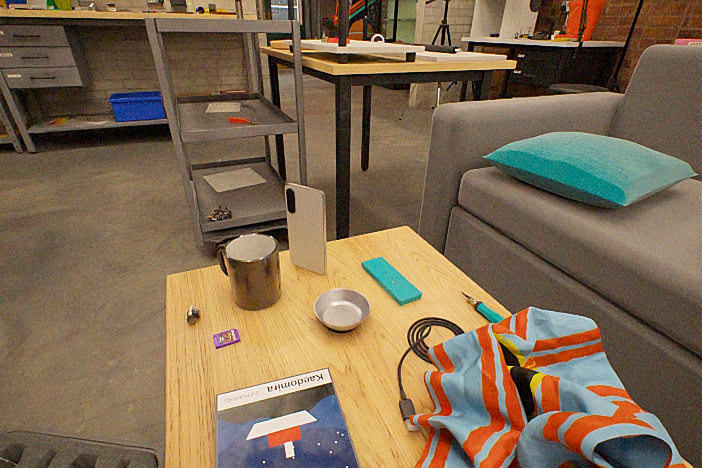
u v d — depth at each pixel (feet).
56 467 2.078
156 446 2.225
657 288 2.196
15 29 7.573
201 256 4.947
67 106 9.838
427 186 4.077
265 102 5.789
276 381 1.436
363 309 1.796
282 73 23.922
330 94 16.829
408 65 3.706
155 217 5.923
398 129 11.242
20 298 4.147
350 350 1.642
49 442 2.201
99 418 2.903
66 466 2.084
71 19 7.866
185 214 6.031
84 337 3.647
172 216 5.962
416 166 8.271
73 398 3.054
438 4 12.594
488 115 3.539
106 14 7.871
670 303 2.147
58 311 3.969
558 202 2.962
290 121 4.598
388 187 7.166
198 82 10.801
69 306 4.041
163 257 4.913
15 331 3.705
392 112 13.470
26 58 7.754
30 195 6.606
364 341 1.691
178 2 8.904
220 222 4.519
